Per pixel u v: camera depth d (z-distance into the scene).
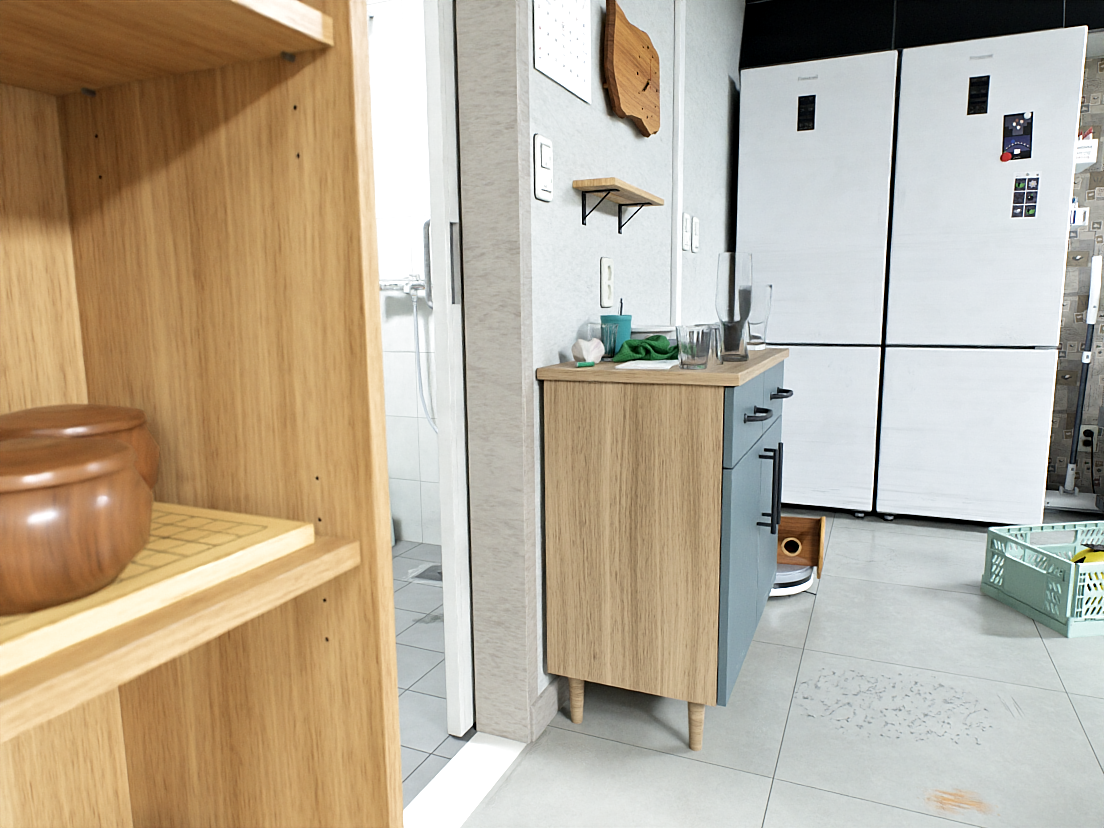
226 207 0.556
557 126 1.573
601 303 1.864
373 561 0.549
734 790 1.434
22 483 0.363
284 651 0.598
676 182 2.410
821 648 2.016
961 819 1.349
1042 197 2.756
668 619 1.501
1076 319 3.339
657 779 1.470
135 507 0.409
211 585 0.458
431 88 1.412
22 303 0.596
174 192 0.575
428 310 2.773
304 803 0.614
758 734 1.619
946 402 2.979
